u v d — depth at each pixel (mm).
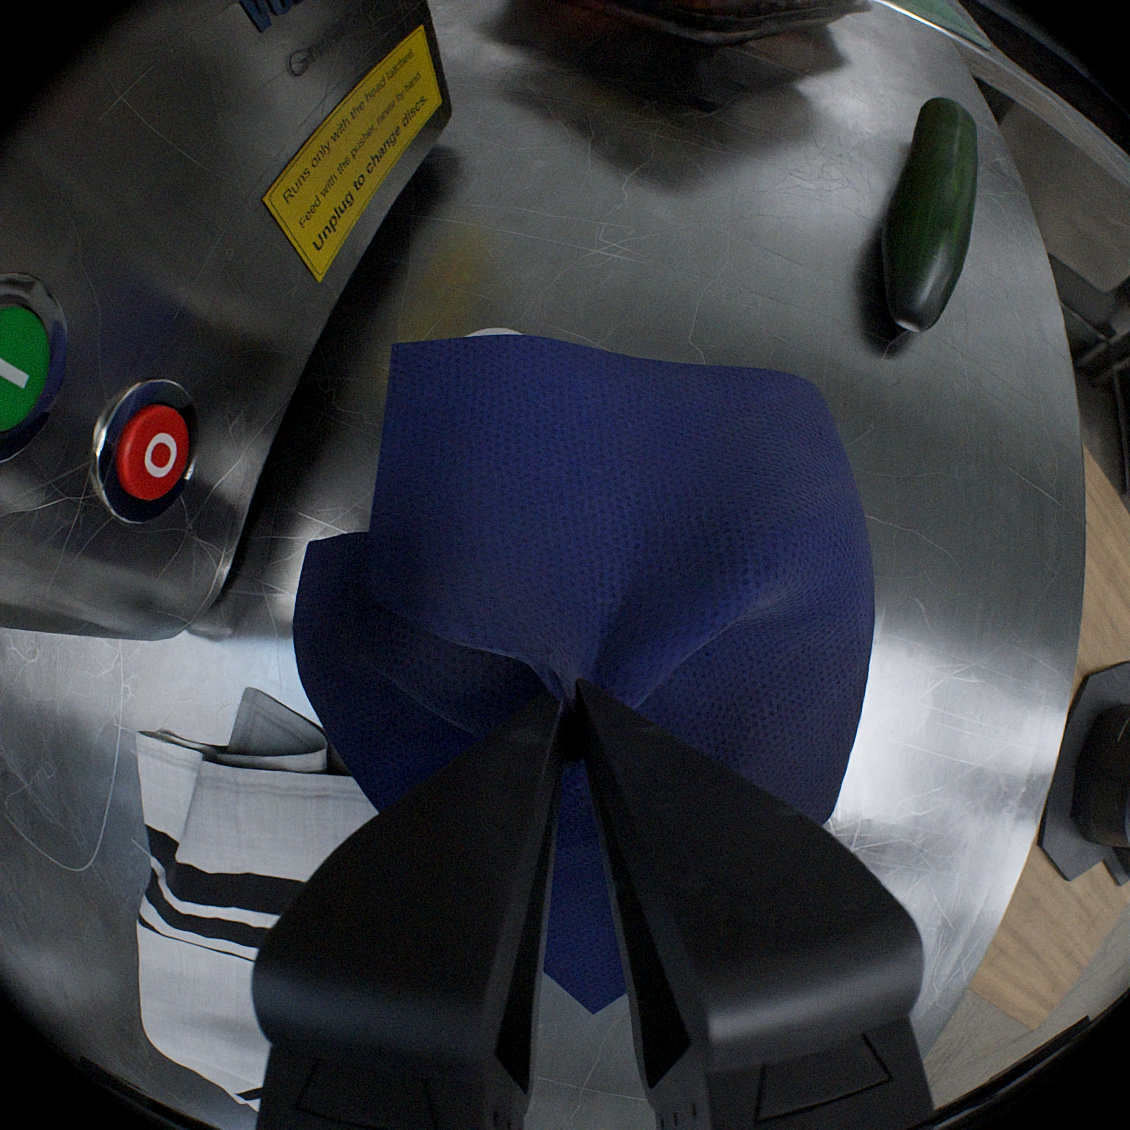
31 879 145
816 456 140
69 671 162
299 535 168
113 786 155
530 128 196
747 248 182
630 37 212
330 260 146
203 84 64
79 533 85
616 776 65
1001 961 290
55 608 86
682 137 194
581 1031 140
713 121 196
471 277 182
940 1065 816
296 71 87
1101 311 901
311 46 85
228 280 107
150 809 148
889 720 155
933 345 175
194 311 100
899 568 162
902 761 152
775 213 186
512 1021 56
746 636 135
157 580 116
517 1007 57
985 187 193
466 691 116
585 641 109
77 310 66
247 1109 127
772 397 150
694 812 56
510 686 115
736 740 135
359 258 163
